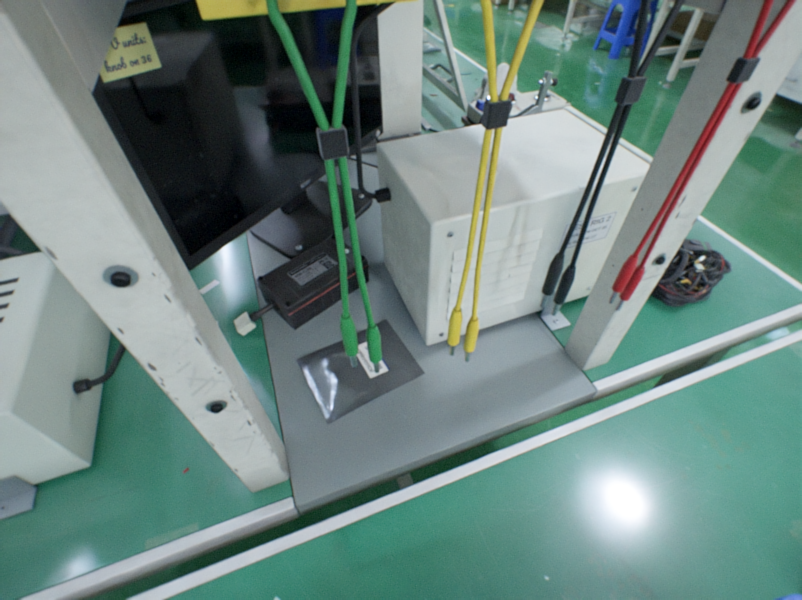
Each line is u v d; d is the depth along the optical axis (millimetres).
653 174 338
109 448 441
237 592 353
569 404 483
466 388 489
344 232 695
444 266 421
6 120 142
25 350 378
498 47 3899
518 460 429
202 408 289
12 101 139
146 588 1017
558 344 532
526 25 160
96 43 202
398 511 396
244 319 535
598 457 431
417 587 355
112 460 432
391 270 584
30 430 357
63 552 375
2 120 142
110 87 386
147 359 240
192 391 273
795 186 2232
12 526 390
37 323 403
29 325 397
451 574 361
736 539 378
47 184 160
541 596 350
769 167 2370
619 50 3609
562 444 441
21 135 147
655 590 353
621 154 459
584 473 420
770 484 411
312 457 434
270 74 532
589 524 388
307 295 533
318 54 589
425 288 448
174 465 428
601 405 1349
